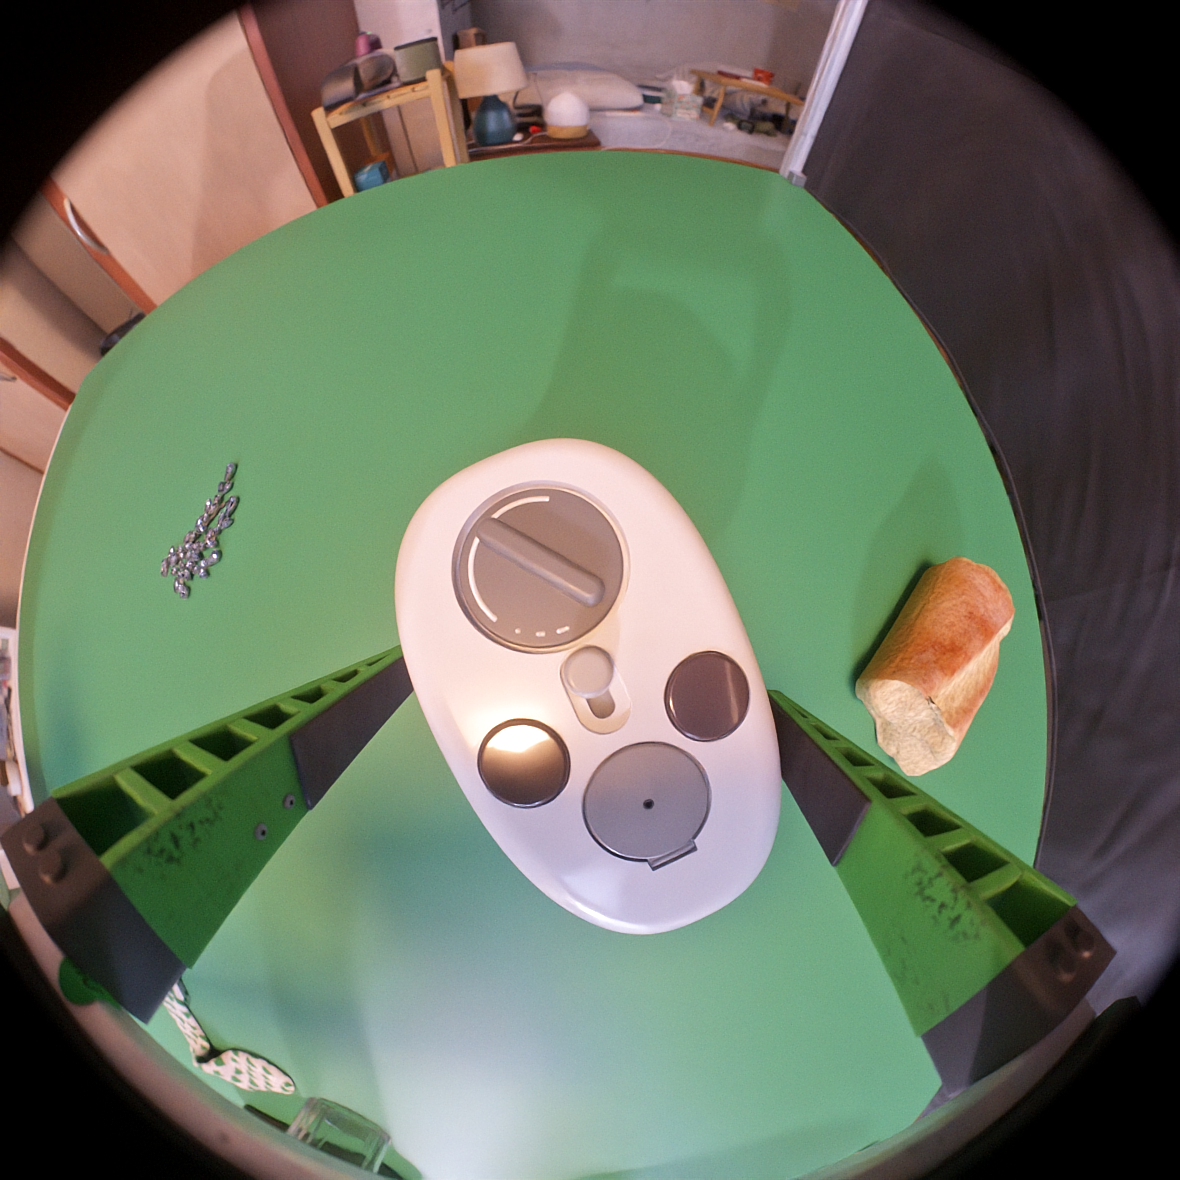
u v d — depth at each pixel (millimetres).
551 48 700
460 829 149
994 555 183
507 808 68
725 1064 120
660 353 196
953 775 157
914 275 206
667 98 658
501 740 69
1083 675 135
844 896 145
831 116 156
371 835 146
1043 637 383
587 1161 87
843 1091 100
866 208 216
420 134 508
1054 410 131
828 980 133
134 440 183
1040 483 163
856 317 215
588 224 222
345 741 61
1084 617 135
